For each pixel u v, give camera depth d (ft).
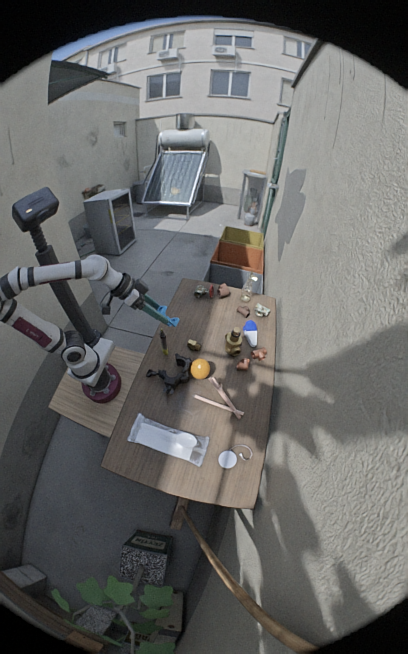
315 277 1.637
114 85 3.919
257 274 4.513
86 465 3.591
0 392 2.314
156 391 2.028
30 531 2.138
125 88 4.759
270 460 1.666
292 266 2.488
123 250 8.333
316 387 1.264
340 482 0.656
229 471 1.599
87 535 2.571
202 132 8.014
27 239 2.269
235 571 1.072
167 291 6.868
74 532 2.536
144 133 9.116
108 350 2.222
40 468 3.324
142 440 1.721
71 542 2.341
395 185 0.440
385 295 0.672
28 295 2.710
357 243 0.925
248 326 2.444
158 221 10.669
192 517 3.158
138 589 1.852
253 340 2.386
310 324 1.618
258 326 2.593
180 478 1.548
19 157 1.199
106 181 9.449
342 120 0.652
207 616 0.715
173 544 2.745
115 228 7.146
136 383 2.065
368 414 0.660
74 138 5.159
